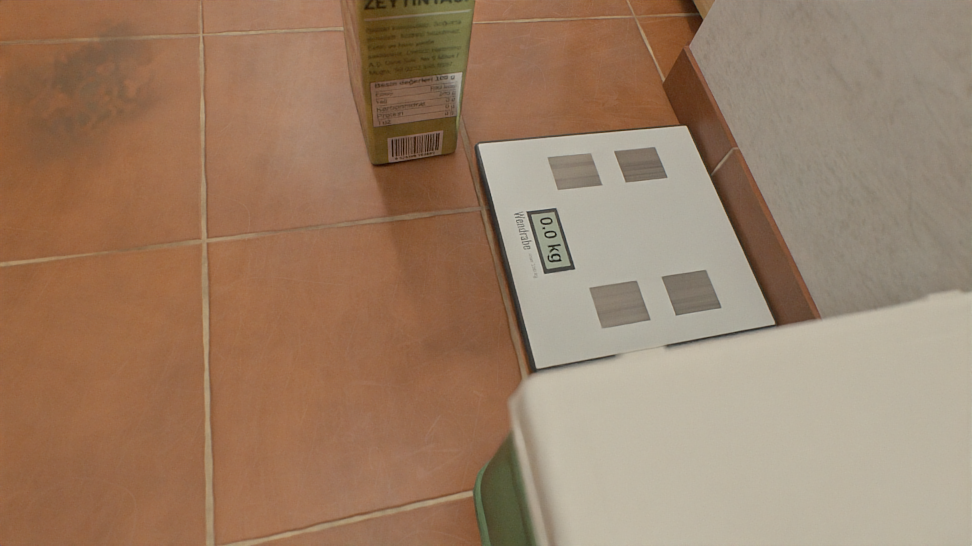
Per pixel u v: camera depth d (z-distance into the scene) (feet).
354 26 1.779
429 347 2.024
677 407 0.917
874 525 0.877
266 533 1.700
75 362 1.834
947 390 1.001
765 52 2.107
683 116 2.626
